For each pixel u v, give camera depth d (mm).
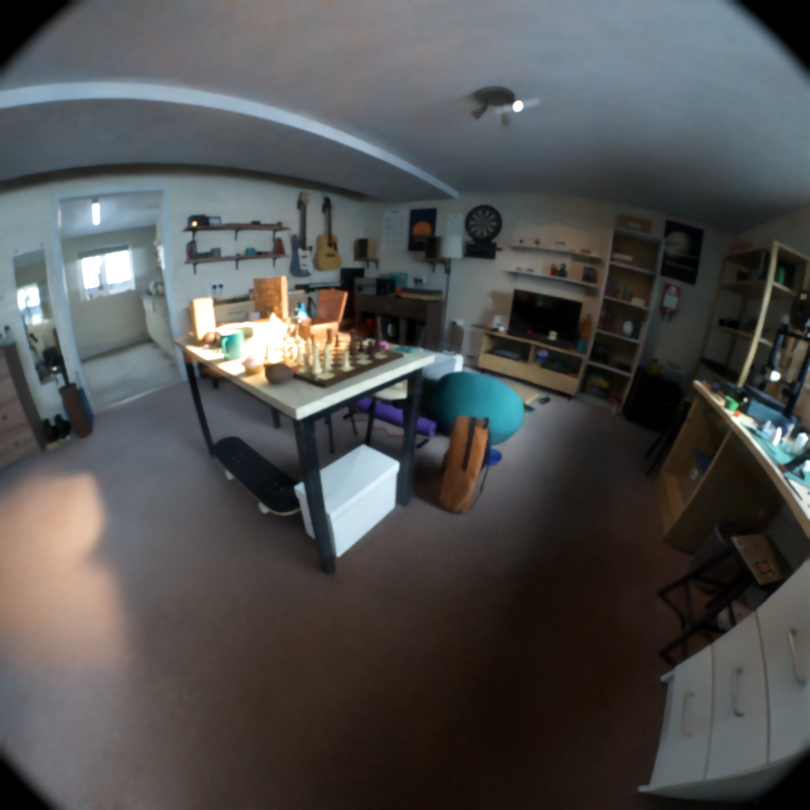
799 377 540
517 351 3263
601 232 2204
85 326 3281
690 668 409
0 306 809
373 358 890
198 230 2092
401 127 1417
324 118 1258
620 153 1119
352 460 1212
